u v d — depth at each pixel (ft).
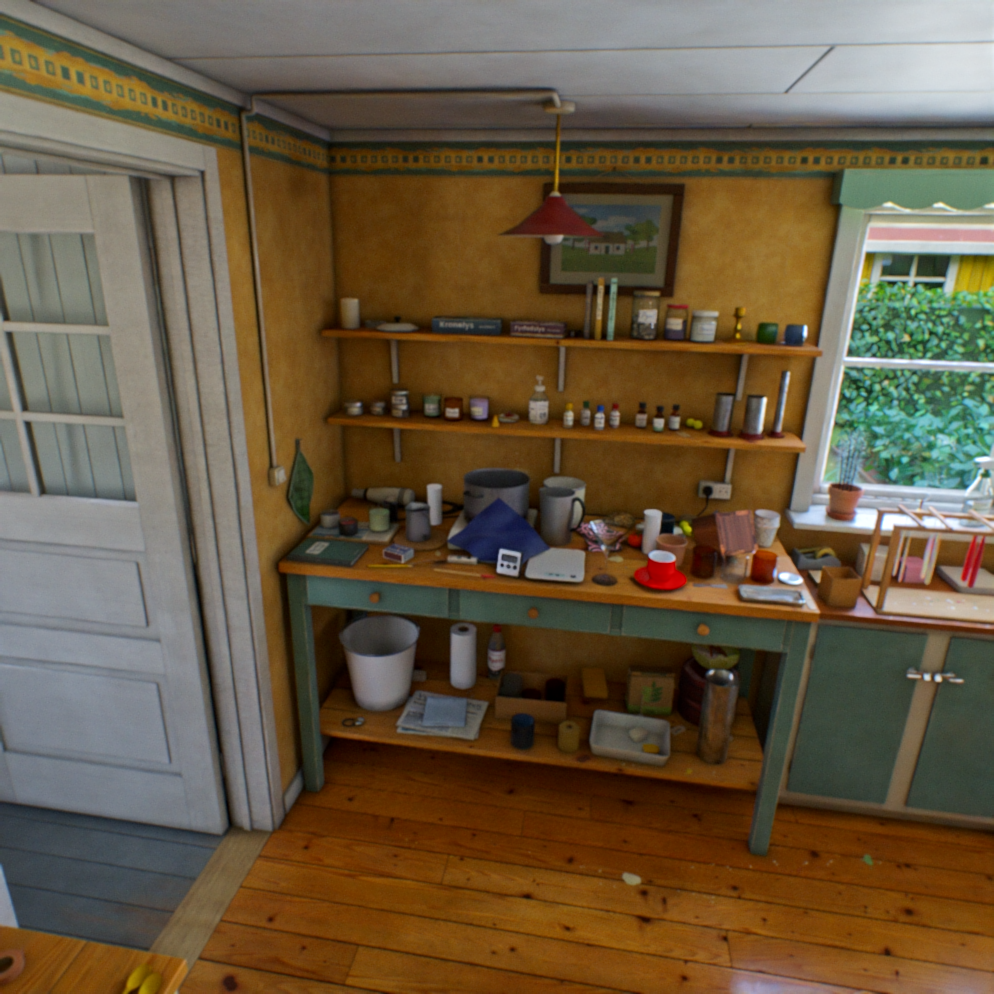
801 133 6.770
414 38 4.172
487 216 7.529
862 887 6.939
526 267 7.636
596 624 6.675
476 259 7.694
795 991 5.941
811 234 7.083
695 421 7.733
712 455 7.980
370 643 8.664
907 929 6.514
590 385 7.944
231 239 5.809
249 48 4.460
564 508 7.322
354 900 6.683
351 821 7.602
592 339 7.268
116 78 4.367
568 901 6.721
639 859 7.204
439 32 4.046
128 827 7.460
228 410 5.944
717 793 8.110
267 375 6.500
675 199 7.080
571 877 6.980
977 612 6.852
